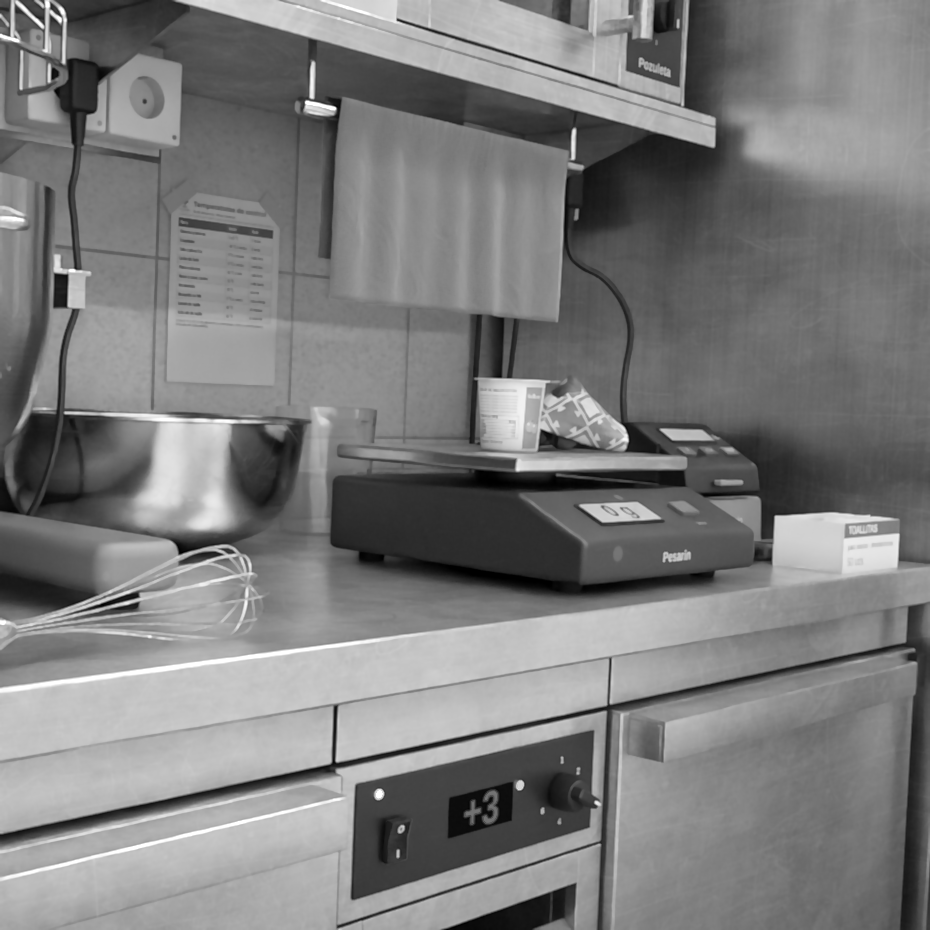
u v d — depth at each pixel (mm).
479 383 1317
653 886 1224
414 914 1029
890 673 1440
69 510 1282
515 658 1042
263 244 1730
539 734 1119
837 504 1646
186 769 874
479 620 1035
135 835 813
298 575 1243
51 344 1535
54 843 793
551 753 1128
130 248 1598
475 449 1354
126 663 825
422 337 1939
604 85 1554
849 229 1633
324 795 908
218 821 845
